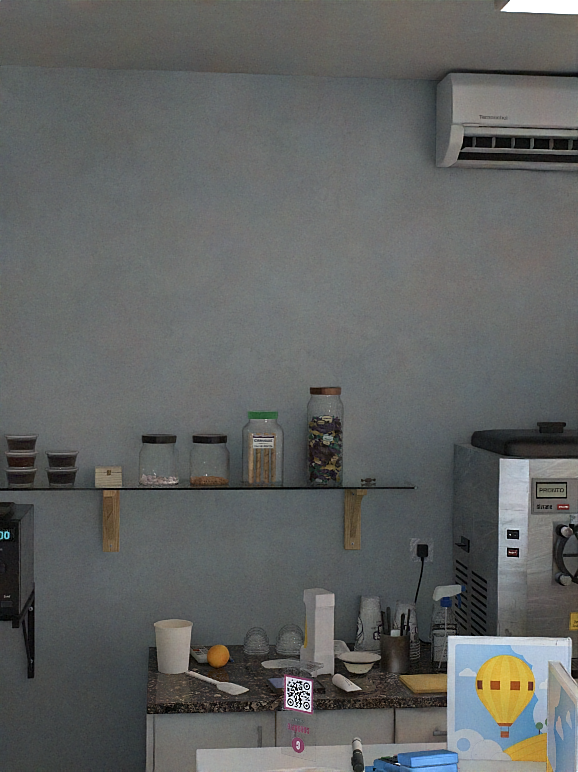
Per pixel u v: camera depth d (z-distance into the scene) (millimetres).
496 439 3363
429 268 3732
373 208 3707
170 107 3630
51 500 3626
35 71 3584
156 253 3639
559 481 3178
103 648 3656
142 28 3155
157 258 3639
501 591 3210
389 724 3187
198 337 3660
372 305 3716
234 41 3279
